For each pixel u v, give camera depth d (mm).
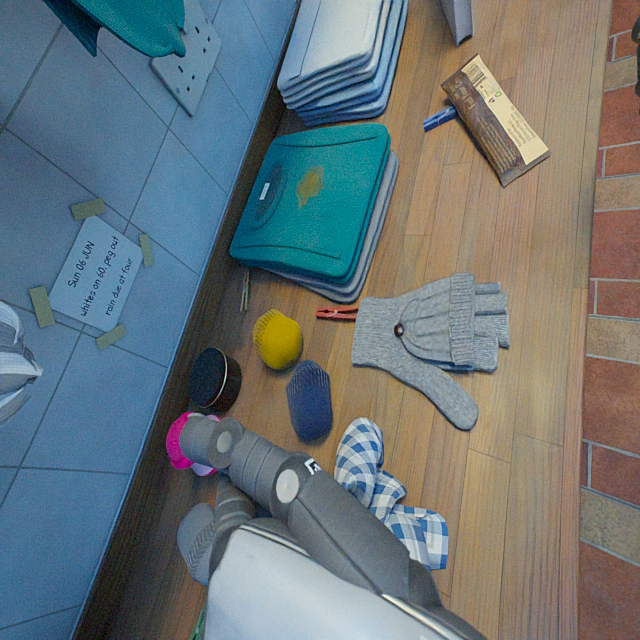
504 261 398
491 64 504
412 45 613
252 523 150
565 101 425
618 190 1165
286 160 613
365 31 533
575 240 366
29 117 402
